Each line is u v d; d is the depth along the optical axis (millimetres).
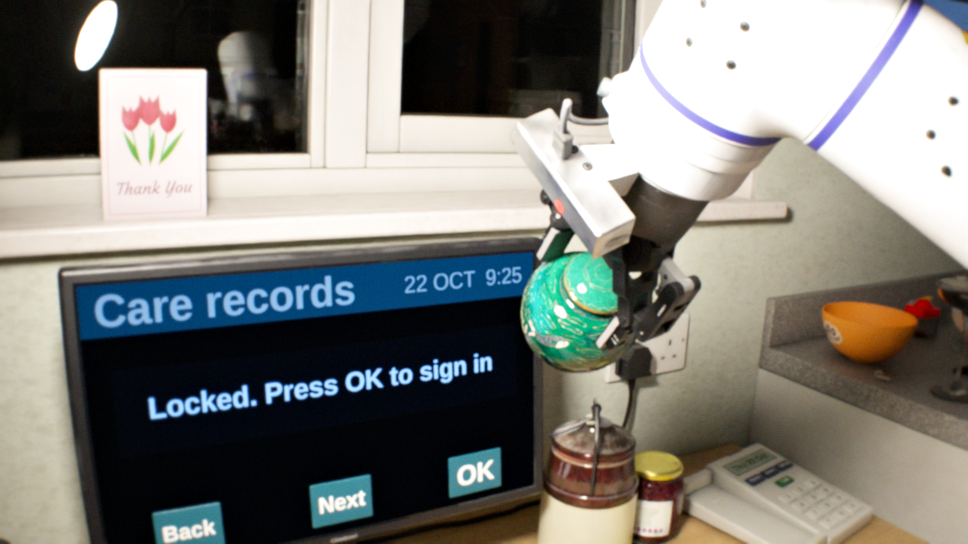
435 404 741
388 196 987
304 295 665
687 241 1108
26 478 728
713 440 1225
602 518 838
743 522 937
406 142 1051
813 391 1140
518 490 802
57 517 750
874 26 338
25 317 703
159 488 610
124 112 712
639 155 442
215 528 636
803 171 1207
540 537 890
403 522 735
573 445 845
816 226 1249
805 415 1155
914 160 345
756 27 356
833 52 344
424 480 742
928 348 1230
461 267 743
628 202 475
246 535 653
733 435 1247
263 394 652
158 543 610
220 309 627
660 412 1150
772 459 1069
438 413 744
